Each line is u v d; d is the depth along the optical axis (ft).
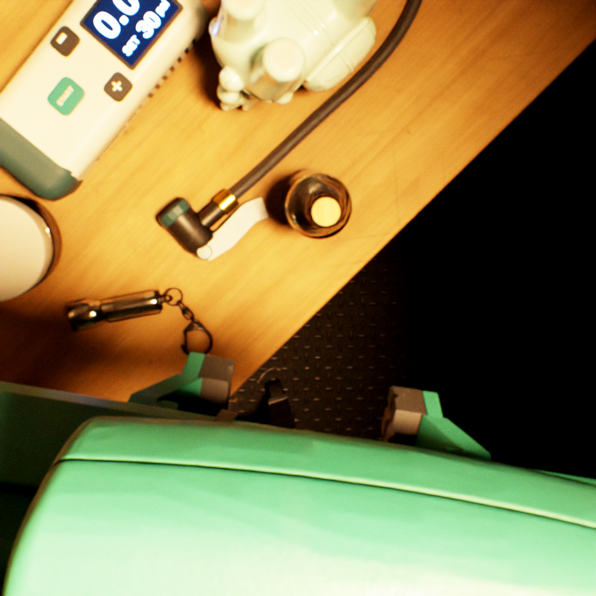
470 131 1.640
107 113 1.441
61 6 1.524
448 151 1.646
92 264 1.642
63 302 1.655
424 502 0.199
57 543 0.185
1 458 0.531
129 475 0.198
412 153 1.641
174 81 1.572
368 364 4.675
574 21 1.606
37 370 1.684
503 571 0.187
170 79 1.570
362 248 1.679
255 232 1.653
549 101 4.405
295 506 0.192
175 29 1.417
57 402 0.600
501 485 0.212
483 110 1.633
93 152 1.471
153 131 1.590
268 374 4.640
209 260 1.615
